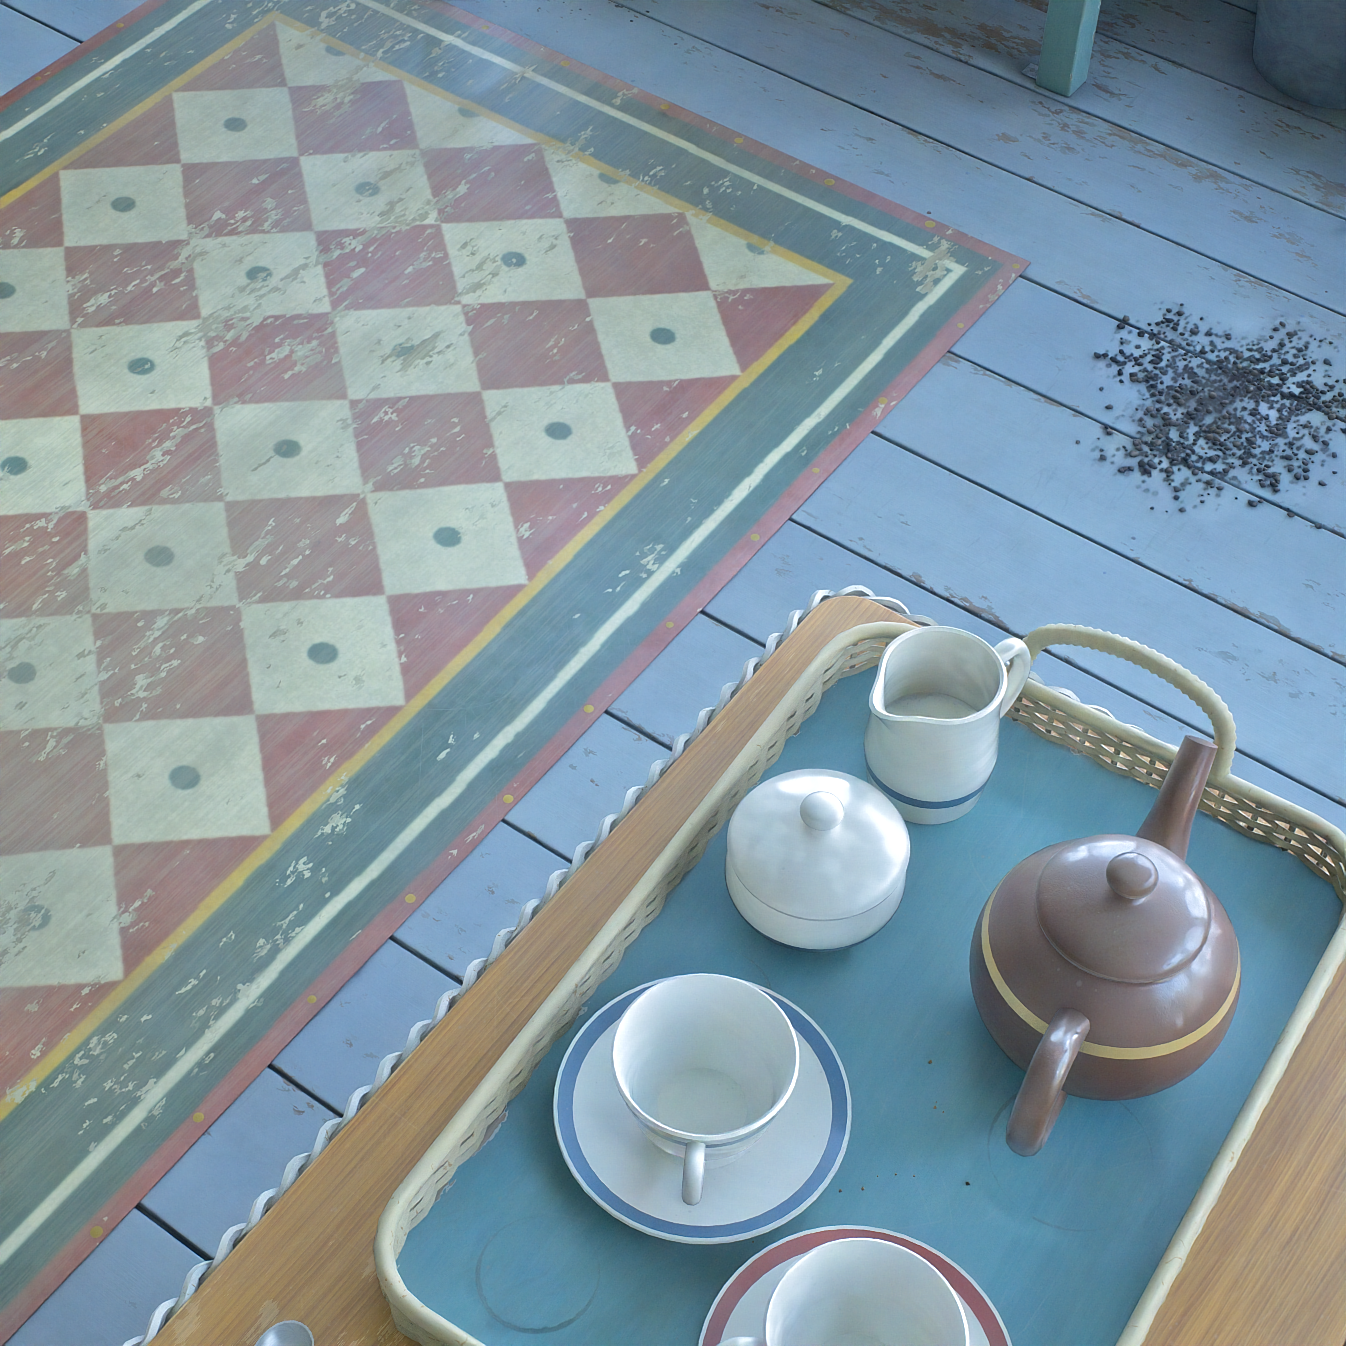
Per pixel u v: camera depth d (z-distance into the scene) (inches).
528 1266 40.09
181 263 91.84
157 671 77.80
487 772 75.09
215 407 86.36
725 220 93.94
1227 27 103.41
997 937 40.92
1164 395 87.41
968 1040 43.16
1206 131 98.33
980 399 87.14
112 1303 62.99
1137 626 79.65
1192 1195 41.10
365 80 100.05
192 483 83.71
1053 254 92.83
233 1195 65.16
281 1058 68.09
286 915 71.33
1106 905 39.73
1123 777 47.30
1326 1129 42.35
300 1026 68.69
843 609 50.71
